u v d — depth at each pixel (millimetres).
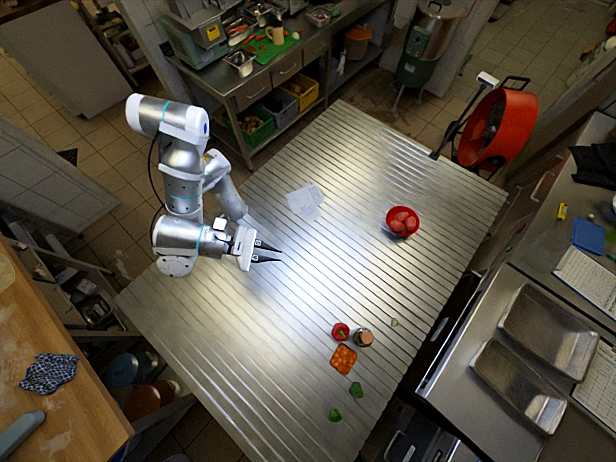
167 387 1442
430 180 1465
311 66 2759
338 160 1523
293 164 1507
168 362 1066
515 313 1058
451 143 2597
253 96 1758
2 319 1036
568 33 3430
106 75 2591
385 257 1267
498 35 3400
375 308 1163
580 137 1474
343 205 1391
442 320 1280
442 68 2661
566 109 2114
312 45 1942
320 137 1610
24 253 1272
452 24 2007
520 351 998
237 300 1175
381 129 1630
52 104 2801
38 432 882
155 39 1707
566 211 1246
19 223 1669
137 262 2047
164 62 1837
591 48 3099
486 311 1061
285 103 2515
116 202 2233
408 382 1129
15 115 2727
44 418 885
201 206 767
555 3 3751
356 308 1163
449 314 1260
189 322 1133
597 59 2669
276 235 1314
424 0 2019
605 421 901
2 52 3184
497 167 2015
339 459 937
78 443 870
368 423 983
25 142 1521
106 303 1637
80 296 1718
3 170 1532
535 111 1766
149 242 2121
